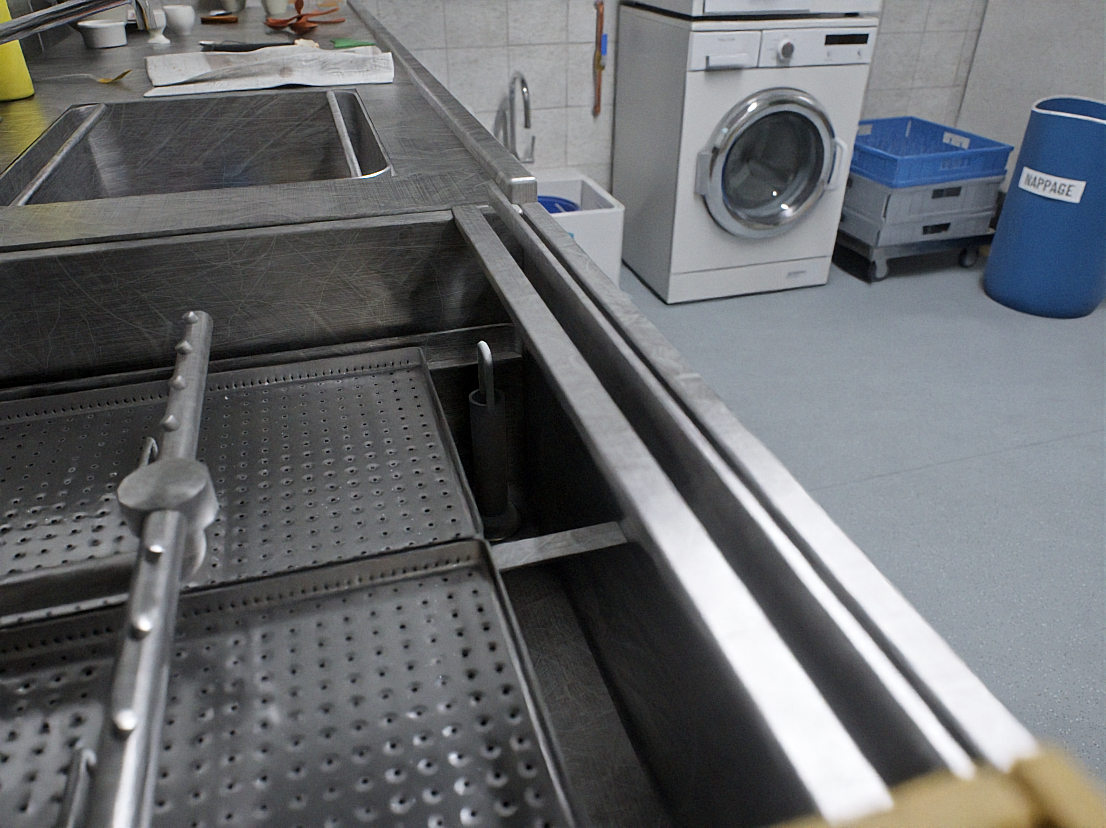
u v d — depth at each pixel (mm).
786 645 380
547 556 538
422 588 508
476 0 2474
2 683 442
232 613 488
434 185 786
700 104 2272
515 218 649
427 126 1002
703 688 458
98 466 617
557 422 688
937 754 239
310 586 499
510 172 762
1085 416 2053
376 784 393
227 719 424
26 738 413
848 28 2283
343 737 416
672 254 2502
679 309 2593
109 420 673
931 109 3163
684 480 469
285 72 1288
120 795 282
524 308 543
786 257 2635
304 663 457
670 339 2411
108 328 679
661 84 2383
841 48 2305
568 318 649
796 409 2075
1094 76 2642
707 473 367
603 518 599
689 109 2270
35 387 669
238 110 1181
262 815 379
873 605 317
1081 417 2049
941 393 2148
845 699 337
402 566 512
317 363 727
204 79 1255
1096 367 2278
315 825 375
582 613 706
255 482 601
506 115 2684
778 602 381
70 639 466
